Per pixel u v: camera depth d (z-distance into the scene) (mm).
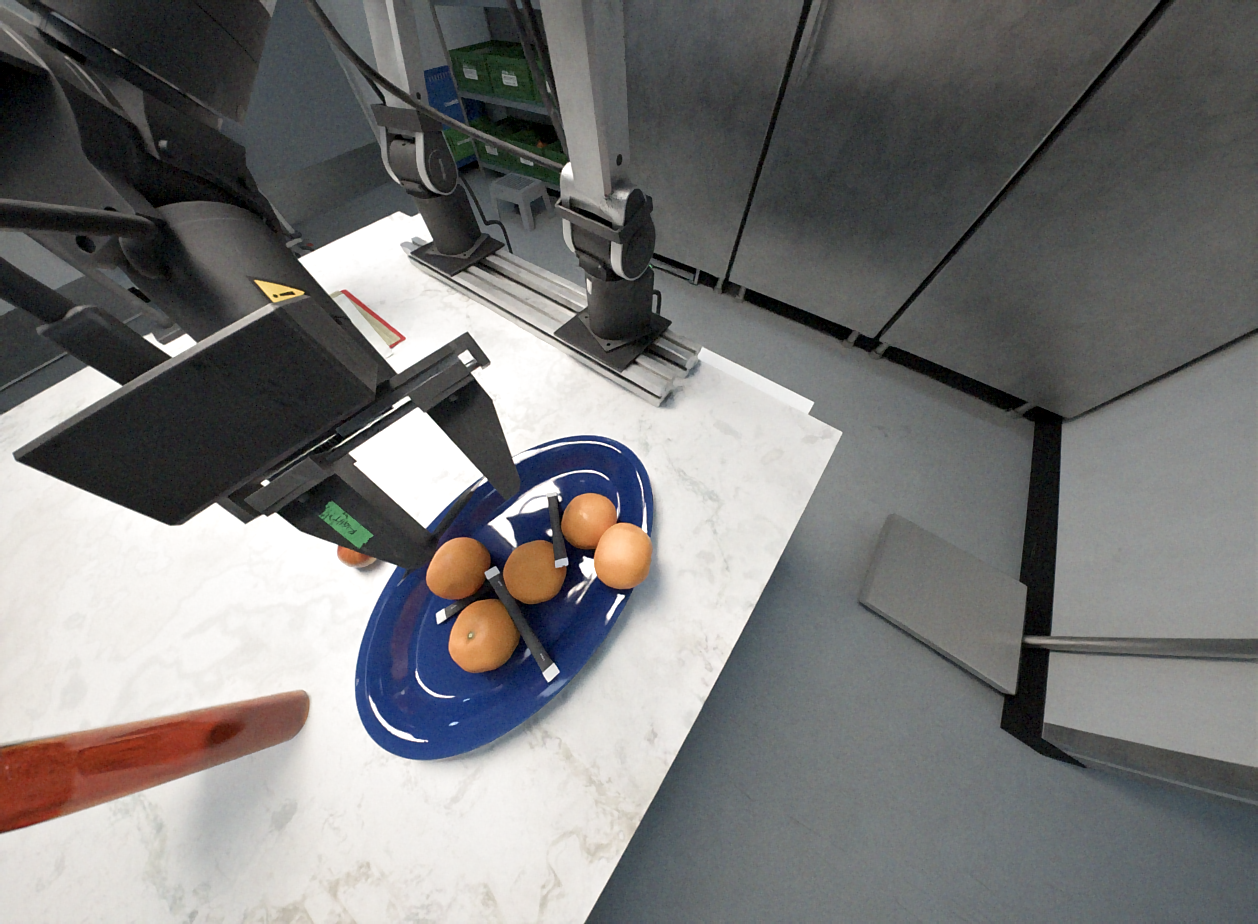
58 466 65
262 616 312
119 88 98
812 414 1350
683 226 1505
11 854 219
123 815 235
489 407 184
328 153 2233
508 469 195
